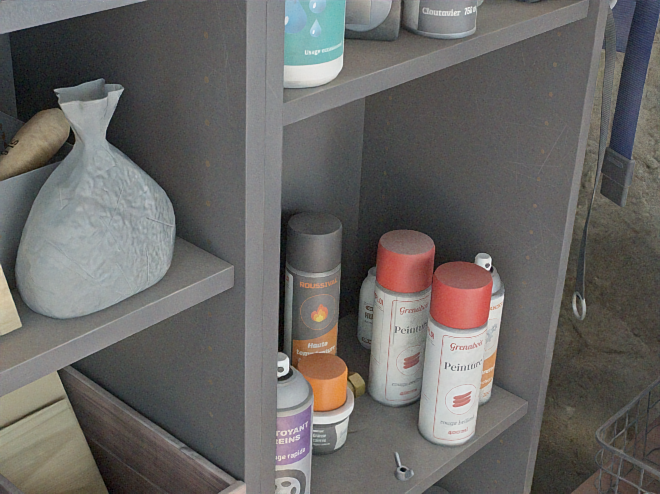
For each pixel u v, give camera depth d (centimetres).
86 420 103.9
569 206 117.6
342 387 117.2
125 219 73.9
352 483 116.4
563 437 213.9
